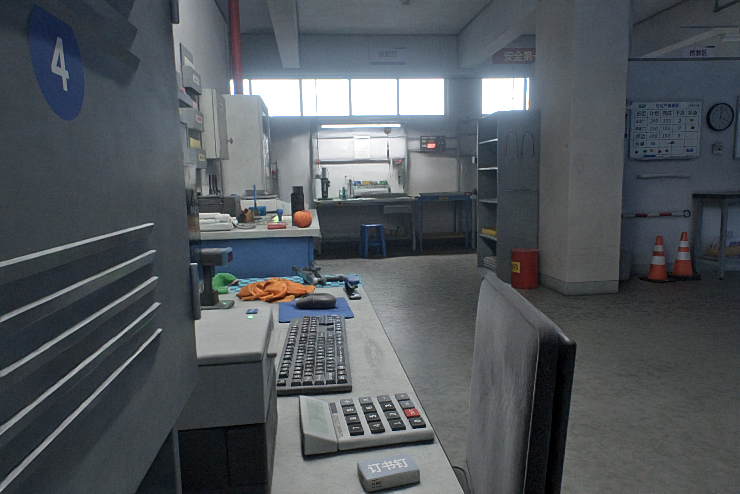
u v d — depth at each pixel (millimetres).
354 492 590
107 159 281
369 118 8146
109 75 290
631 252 5412
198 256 1232
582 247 4720
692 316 3996
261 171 3235
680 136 5477
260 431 551
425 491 588
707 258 5706
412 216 7702
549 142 4968
